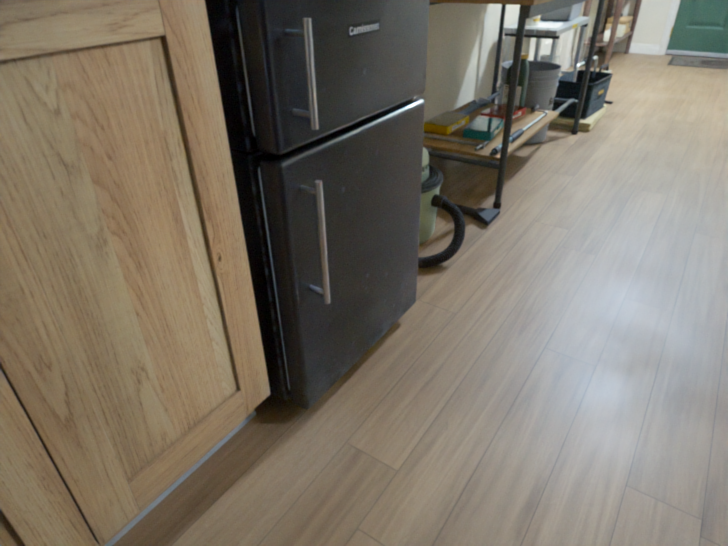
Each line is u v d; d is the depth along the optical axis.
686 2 4.522
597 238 1.785
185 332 0.807
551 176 2.280
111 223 0.646
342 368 1.149
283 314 0.959
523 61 2.365
